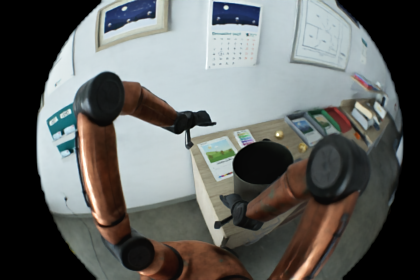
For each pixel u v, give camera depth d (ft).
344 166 0.521
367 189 5.853
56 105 1.741
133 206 4.853
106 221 0.742
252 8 2.130
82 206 3.884
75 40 1.206
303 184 0.793
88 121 0.683
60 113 1.888
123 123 2.858
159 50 2.243
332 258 3.738
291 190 0.877
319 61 3.460
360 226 4.425
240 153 2.285
